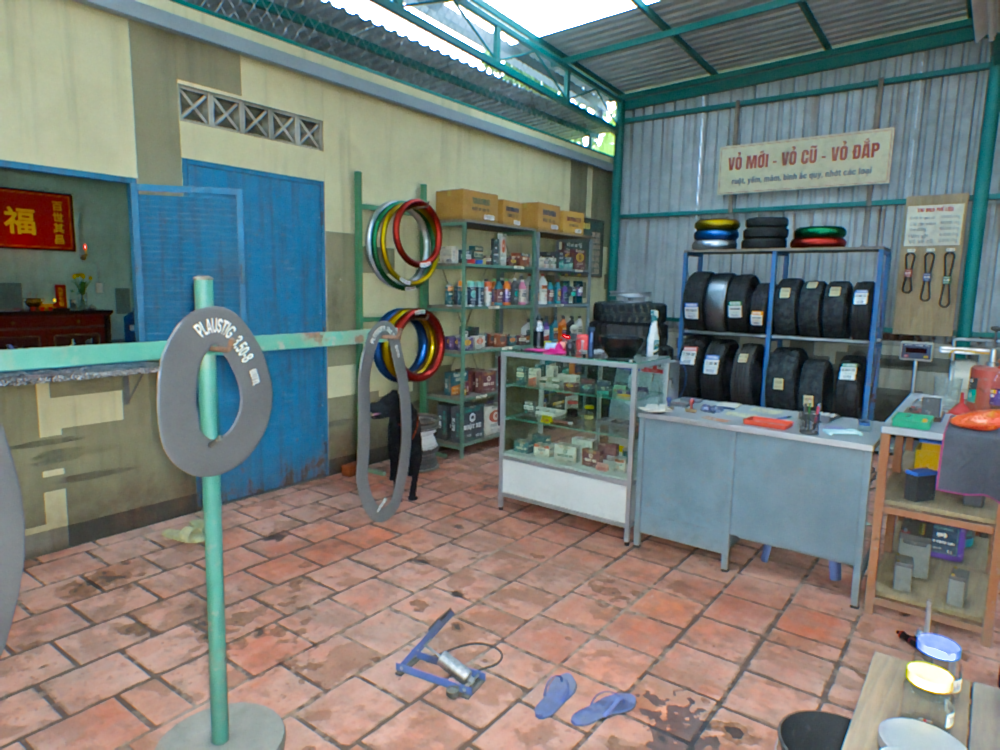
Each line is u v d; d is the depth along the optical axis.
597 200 7.574
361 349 4.857
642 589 3.112
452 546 3.570
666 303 7.708
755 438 3.172
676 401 3.841
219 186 3.943
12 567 1.249
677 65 6.976
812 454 3.024
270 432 4.389
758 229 6.236
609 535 3.772
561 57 6.633
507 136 5.987
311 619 2.780
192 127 3.779
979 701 1.120
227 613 2.820
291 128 4.354
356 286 4.797
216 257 3.681
